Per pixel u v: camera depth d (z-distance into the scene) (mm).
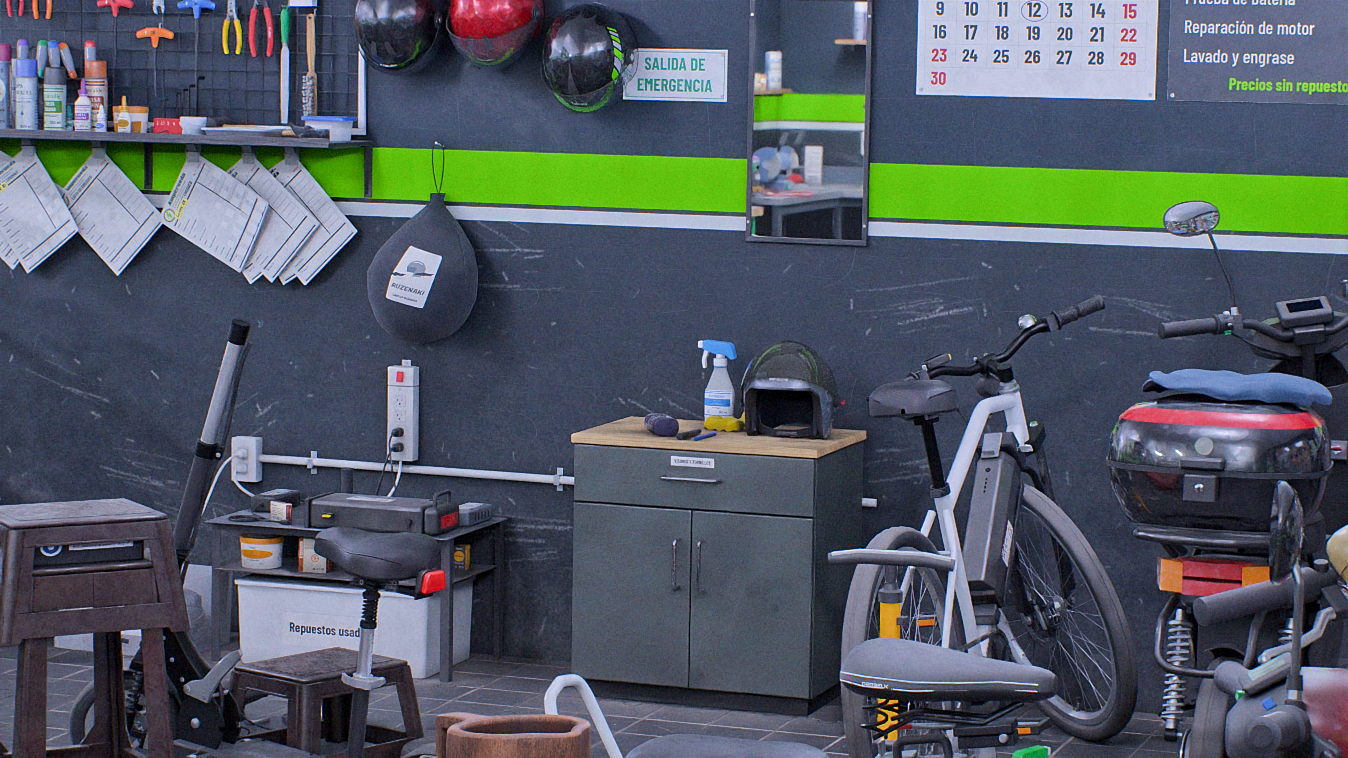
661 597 7816
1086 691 7926
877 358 8029
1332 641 6617
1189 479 5858
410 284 8171
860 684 4113
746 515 7721
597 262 8261
